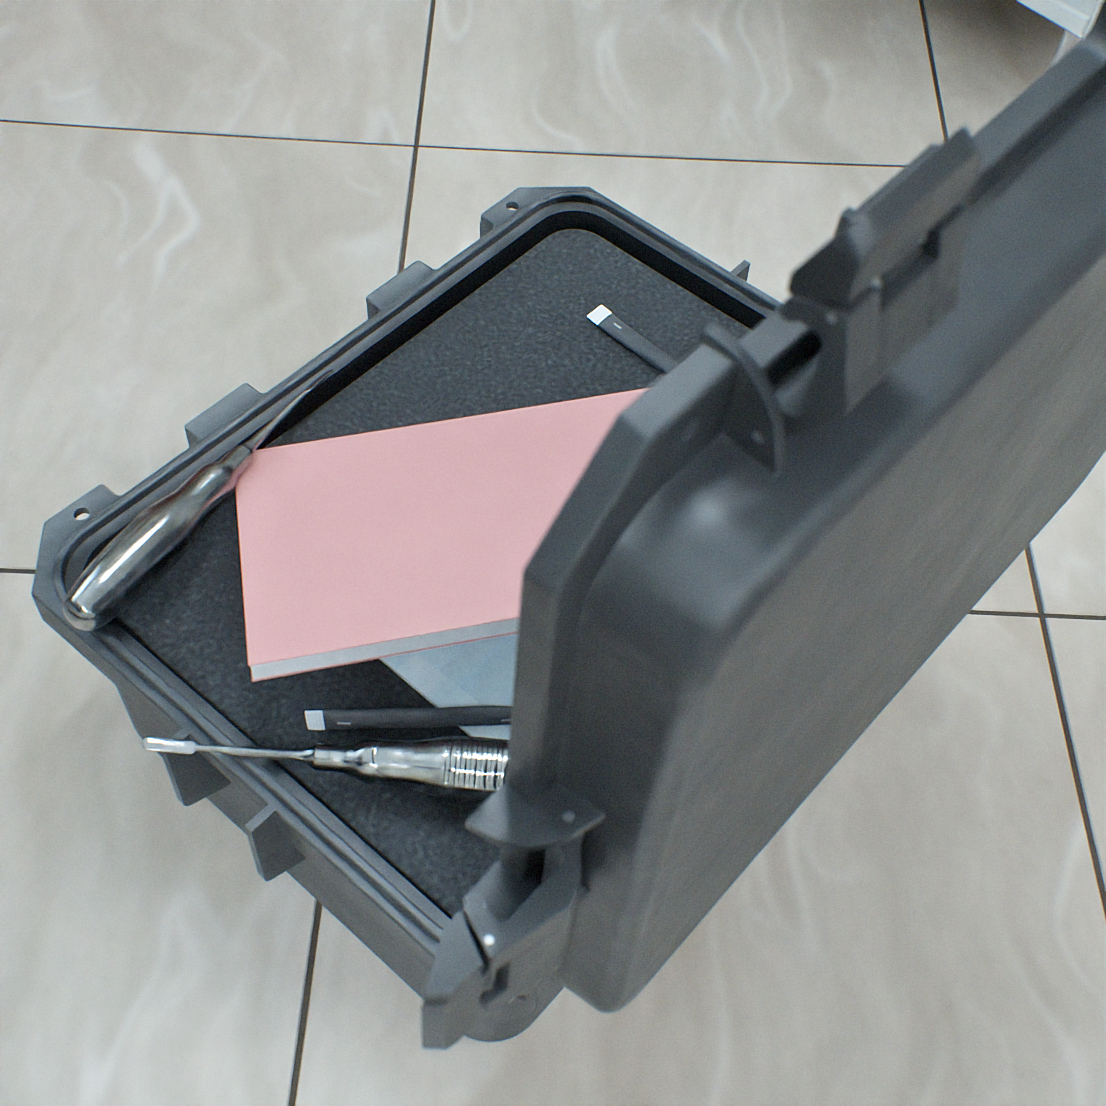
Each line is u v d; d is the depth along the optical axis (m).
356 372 0.808
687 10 1.224
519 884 0.471
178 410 0.947
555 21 1.210
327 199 1.073
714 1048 0.716
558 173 1.099
